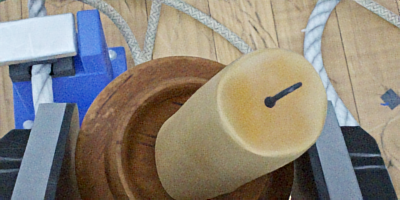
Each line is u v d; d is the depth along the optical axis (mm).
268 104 119
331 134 161
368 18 669
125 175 160
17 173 157
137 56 635
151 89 166
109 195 164
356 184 147
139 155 165
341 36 664
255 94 119
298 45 662
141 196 161
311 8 673
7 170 158
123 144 161
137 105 163
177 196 159
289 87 115
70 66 576
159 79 170
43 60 565
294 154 117
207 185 143
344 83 649
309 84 120
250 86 119
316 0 676
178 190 156
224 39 665
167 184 158
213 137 122
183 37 666
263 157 117
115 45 664
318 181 147
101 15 674
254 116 119
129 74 171
